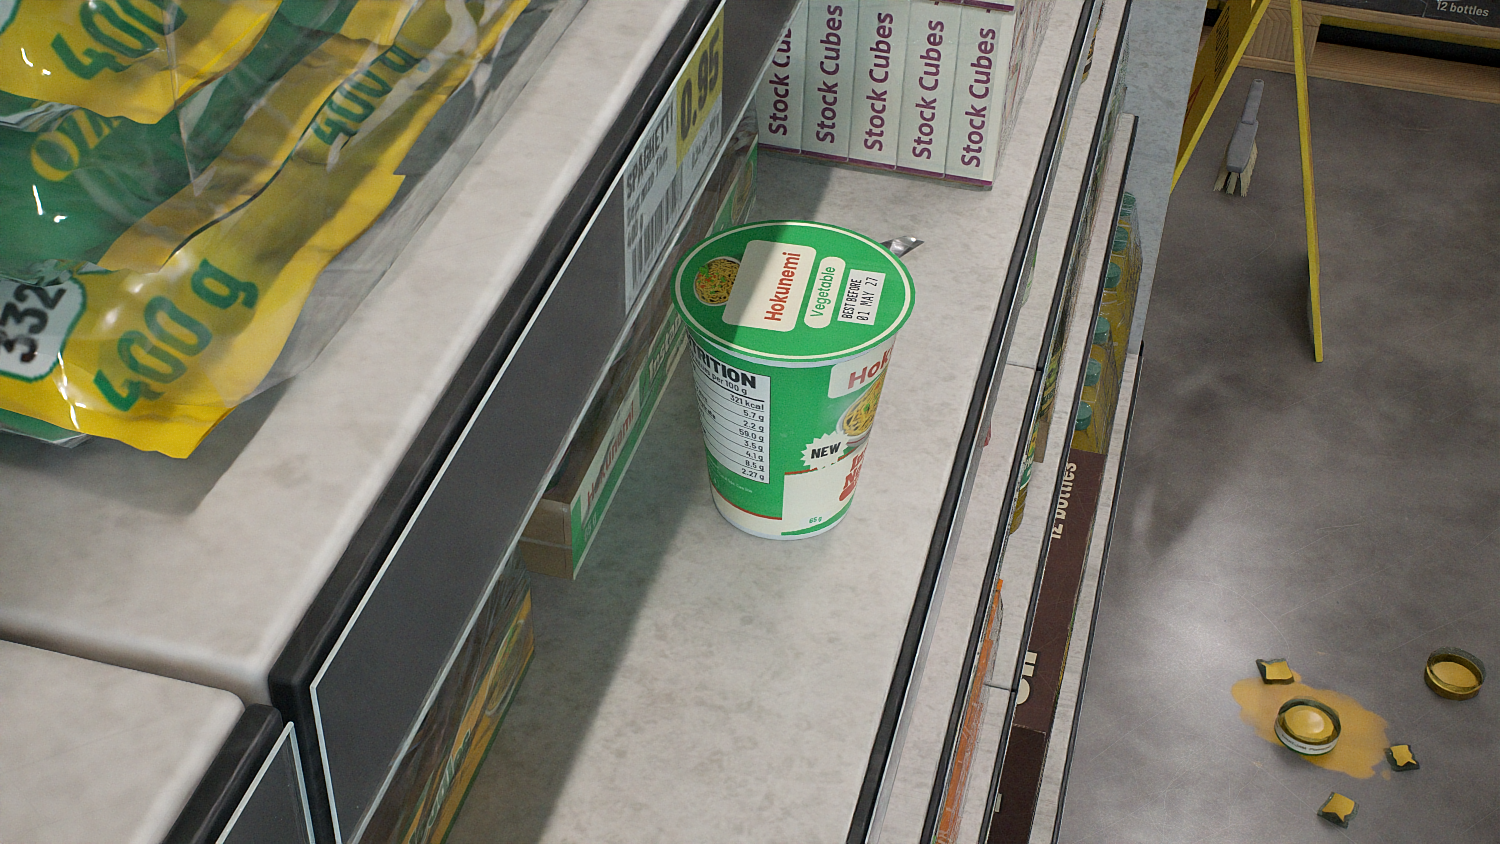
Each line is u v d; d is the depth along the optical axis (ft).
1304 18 11.269
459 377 0.993
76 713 0.806
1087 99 5.689
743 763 2.244
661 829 2.166
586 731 2.275
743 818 2.181
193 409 0.890
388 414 0.963
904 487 2.628
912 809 3.617
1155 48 7.702
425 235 1.086
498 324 1.029
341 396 0.973
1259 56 11.489
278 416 0.959
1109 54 5.905
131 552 0.881
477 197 1.118
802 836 2.164
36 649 0.835
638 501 2.591
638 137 1.201
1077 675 7.040
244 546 0.886
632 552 2.514
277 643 0.845
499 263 1.067
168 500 0.909
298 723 0.845
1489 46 11.529
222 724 0.807
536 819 2.172
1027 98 3.454
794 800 2.203
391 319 1.024
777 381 2.314
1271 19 11.327
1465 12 11.000
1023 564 5.766
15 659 0.828
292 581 0.870
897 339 2.887
